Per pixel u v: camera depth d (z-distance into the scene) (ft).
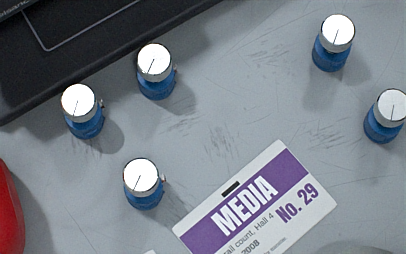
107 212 2.010
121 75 2.089
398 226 2.002
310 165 2.036
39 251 1.988
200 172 2.032
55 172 2.032
